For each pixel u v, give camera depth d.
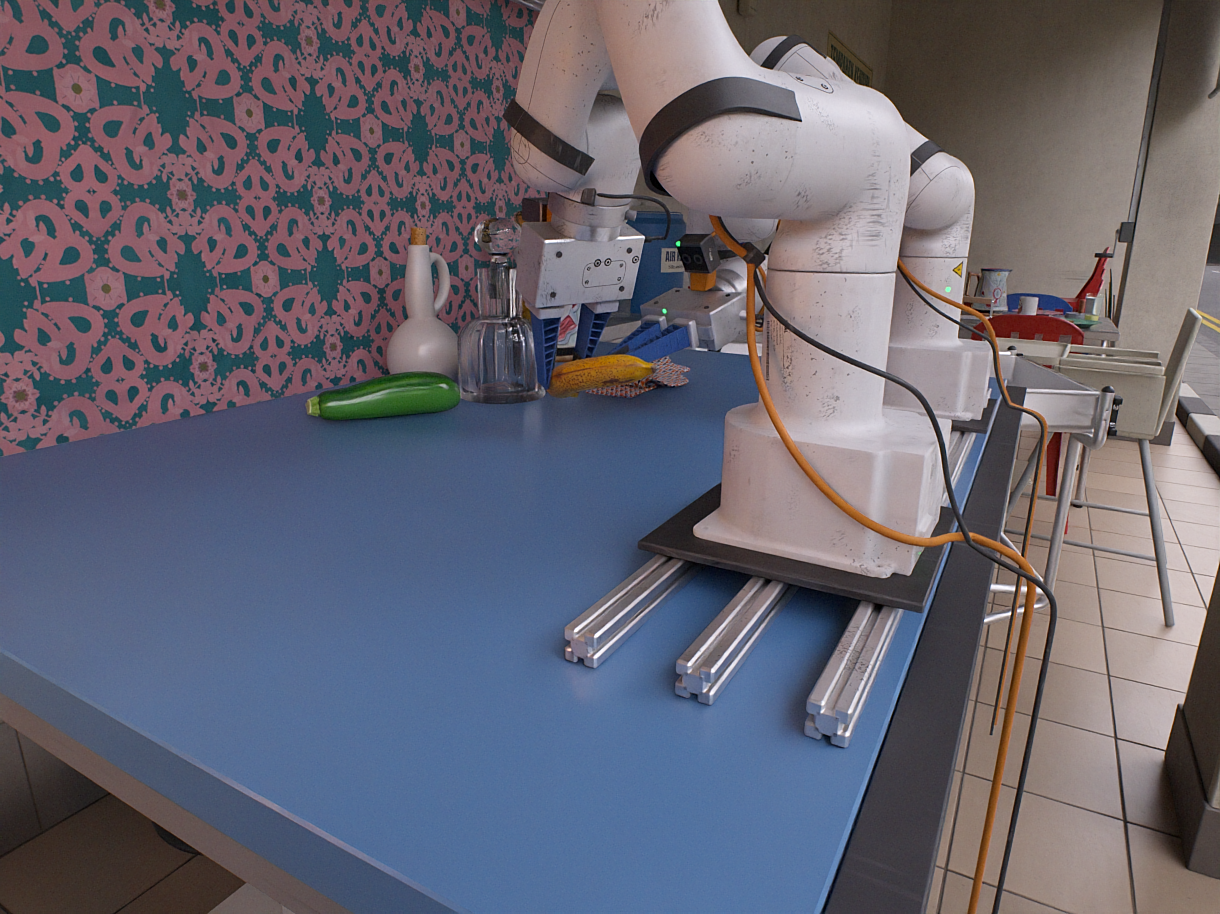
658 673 0.399
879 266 0.454
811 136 0.403
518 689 0.383
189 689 0.378
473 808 0.303
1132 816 1.492
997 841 1.432
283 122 0.986
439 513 0.621
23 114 0.734
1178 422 4.780
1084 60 6.042
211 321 0.940
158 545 0.551
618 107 0.662
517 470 0.735
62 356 0.798
